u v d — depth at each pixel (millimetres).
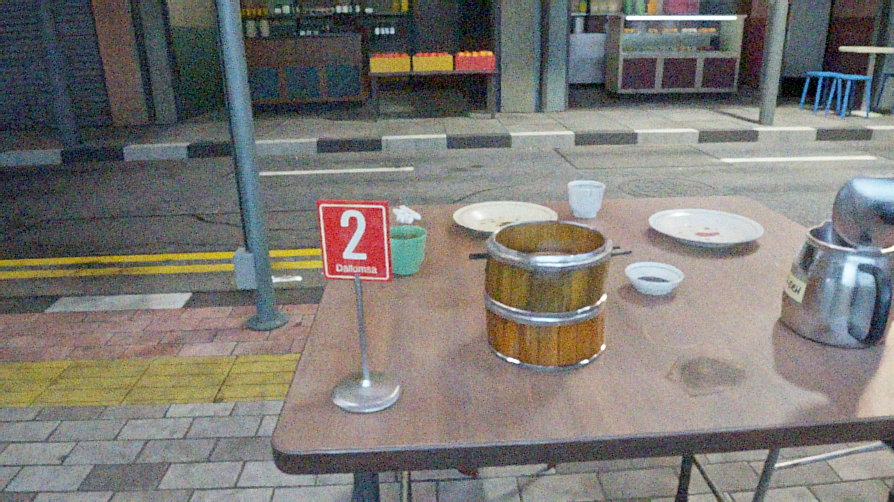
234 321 2433
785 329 690
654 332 693
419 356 654
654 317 728
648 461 1596
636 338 681
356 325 726
